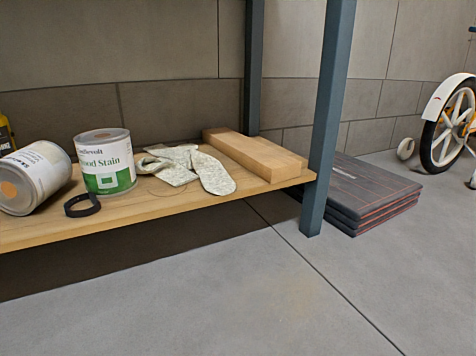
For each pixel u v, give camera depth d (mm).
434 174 1121
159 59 727
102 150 455
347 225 703
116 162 478
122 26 650
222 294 526
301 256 638
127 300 503
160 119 791
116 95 707
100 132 514
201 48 769
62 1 566
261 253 644
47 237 385
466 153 1427
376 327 453
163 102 775
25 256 600
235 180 576
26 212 424
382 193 770
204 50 776
